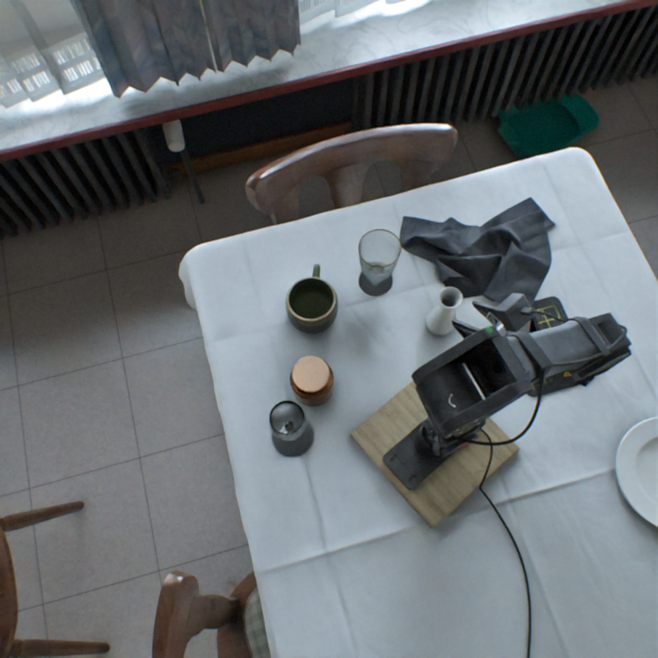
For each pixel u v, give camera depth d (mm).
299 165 1315
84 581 1775
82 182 1889
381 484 1113
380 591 1051
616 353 837
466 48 1692
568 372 902
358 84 1942
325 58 1661
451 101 1990
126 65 1538
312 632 1032
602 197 1311
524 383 705
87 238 2176
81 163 1791
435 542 1076
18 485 1877
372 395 1172
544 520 1085
